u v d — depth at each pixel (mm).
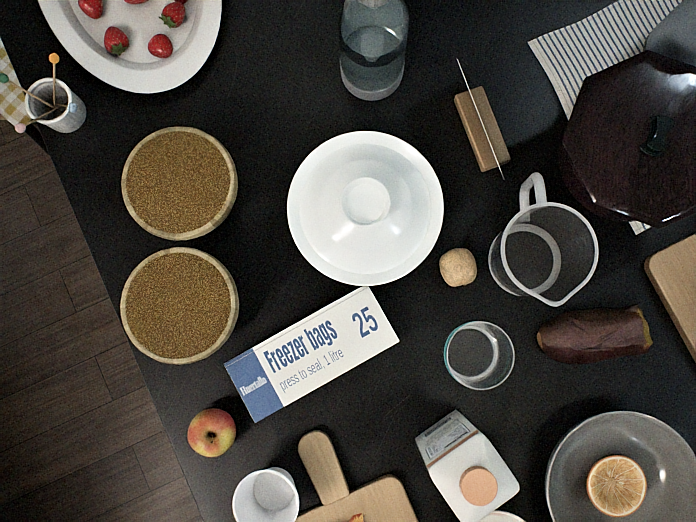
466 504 728
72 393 1874
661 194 842
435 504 942
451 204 985
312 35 1015
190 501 1840
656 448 923
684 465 895
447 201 986
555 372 958
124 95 1009
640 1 1012
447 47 1010
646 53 862
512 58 1007
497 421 952
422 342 965
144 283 880
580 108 856
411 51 1010
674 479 912
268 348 922
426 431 937
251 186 992
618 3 1012
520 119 997
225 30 1018
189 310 874
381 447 951
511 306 969
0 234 1924
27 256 1916
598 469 901
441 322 968
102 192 994
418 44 1011
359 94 981
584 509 927
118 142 1002
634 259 973
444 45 1010
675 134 849
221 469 951
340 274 929
